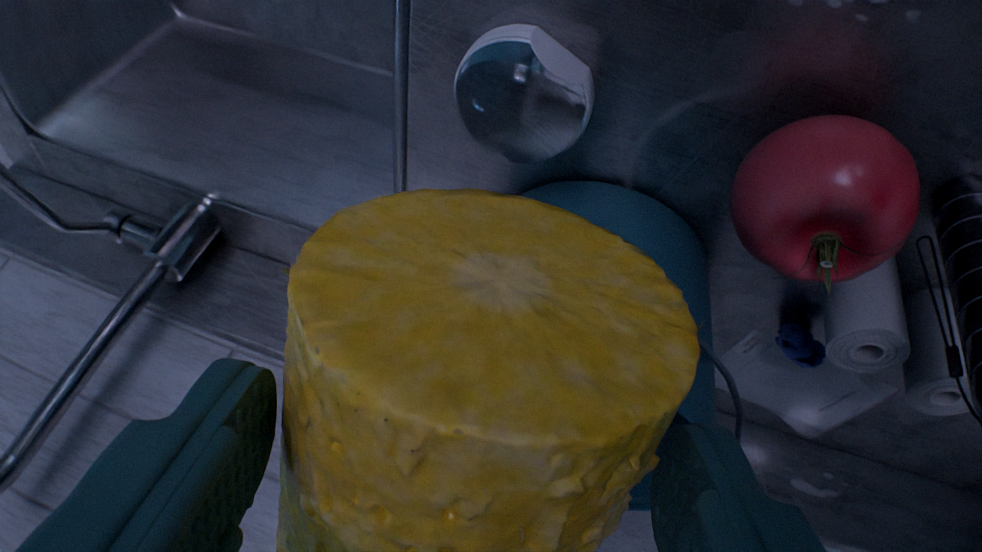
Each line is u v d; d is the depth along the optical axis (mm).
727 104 337
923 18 265
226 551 96
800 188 276
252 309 591
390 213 134
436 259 121
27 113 579
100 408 526
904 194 267
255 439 111
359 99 687
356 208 133
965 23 259
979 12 253
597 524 110
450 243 127
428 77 388
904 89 295
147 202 626
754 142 350
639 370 104
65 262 592
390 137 654
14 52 540
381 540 102
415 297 109
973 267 281
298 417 104
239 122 637
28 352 547
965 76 278
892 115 308
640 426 94
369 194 598
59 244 604
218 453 88
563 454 88
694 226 416
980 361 253
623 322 114
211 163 595
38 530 66
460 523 95
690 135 361
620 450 93
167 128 618
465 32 354
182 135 615
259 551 475
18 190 442
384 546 102
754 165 301
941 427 501
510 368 98
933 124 303
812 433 572
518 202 150
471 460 87
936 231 323
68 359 550
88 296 595
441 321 104
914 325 382
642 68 337
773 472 556
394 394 88
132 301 529
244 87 674
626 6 312
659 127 363
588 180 413
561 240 137
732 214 324
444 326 103
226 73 686
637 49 329
